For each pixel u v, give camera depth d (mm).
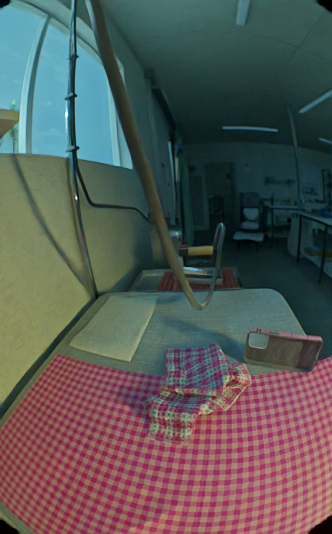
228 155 5060
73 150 527
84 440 202
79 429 221
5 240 332
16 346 336
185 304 575
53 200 506
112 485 133
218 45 941
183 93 2066
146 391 306
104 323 519
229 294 588
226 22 581
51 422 222
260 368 306
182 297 616
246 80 1532
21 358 344
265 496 81
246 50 923
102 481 137
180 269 270
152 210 201
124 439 213
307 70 824
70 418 240
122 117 139
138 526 69
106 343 429
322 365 245
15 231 364
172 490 129
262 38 655
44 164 445
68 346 434
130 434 222
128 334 466
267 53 859
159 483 141
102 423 239
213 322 474
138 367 366
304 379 240
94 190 750
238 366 310
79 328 508
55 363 371
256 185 5174
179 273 272
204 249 728
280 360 291
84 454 177
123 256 1051
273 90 1602
